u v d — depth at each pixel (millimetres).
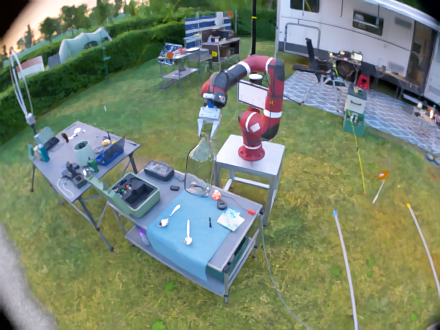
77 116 3867
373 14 3716
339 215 2078
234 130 3210
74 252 1755
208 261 1144
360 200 2208
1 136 3144
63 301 1373
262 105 1462
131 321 1358
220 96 946
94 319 1318
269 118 1249
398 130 3394
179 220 1340
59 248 1764
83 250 1764
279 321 1383
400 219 1956
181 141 3011
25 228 1877
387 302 1337
